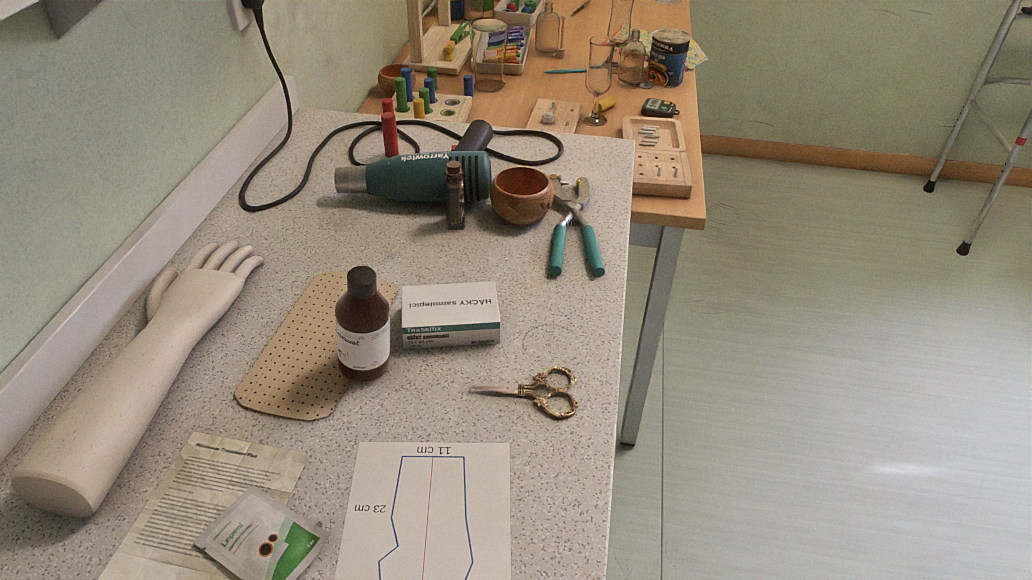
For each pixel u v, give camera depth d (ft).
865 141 9.016
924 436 5.968
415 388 2.466
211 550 1.977
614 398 2.444
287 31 3.927
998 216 8.487
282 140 3.758
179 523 2.056
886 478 5.647
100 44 2.506
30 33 2.193
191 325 2.527
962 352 6.731
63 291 2.482
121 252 2.705
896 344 6.803
